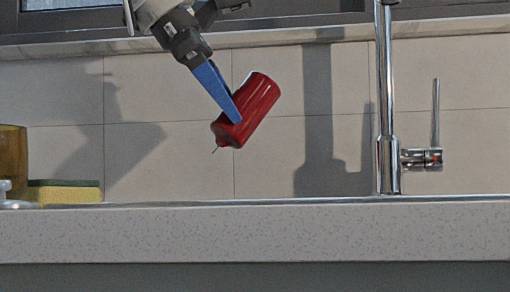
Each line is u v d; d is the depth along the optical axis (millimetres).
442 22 918
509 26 903
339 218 347
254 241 353
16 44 1101
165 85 994
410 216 341
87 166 1006
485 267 371
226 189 969
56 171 1013
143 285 402
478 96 920
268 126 965
